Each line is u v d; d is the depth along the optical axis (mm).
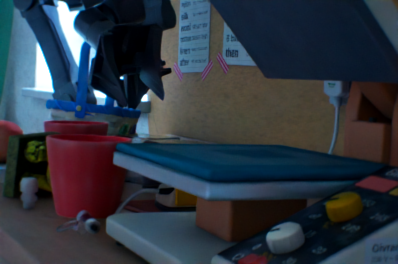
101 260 758
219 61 1607
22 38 3120
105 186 964
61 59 1754
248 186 624
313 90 1312
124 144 821
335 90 1152
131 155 793
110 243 839
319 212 597
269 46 830
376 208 566
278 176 636
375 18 664
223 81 1597
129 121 1516
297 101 1355
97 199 963
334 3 665
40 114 2854
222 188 616
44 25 1773
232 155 750
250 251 573
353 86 858
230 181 623
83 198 959
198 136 1696
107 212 977
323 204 610
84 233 885
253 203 723
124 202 985
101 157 951
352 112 850
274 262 540
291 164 690
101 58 1325
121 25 1337
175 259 646
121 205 982
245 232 722
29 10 1783
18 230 882
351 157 835
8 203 1061
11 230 879
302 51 778
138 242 728
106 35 1294
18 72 3171
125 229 766
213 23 1639
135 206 1057
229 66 1575
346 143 860
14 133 1511
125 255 785
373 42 662
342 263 517
